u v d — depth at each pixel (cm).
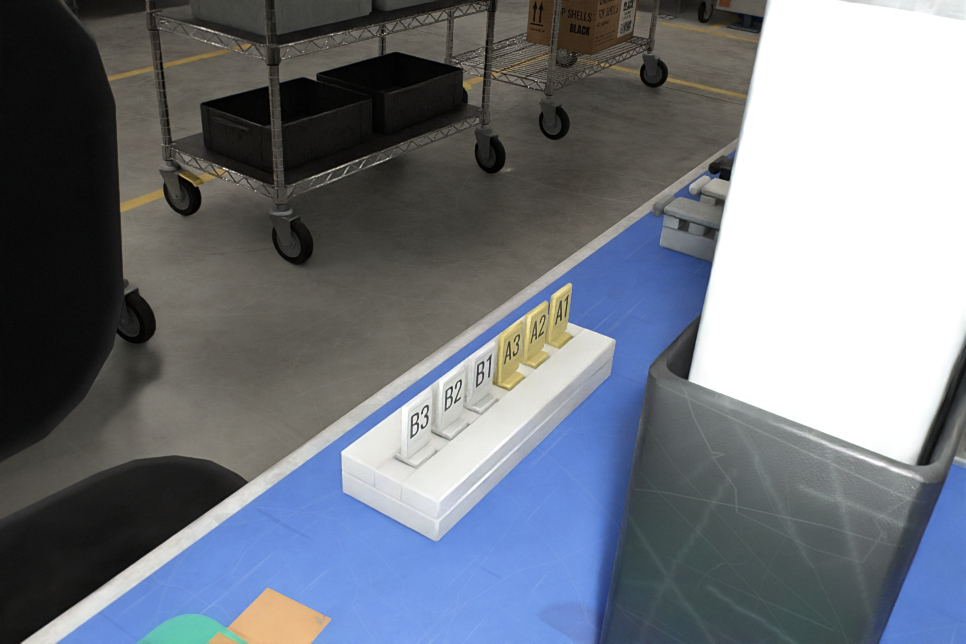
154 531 70.9
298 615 29.7
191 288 224.1
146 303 196.2
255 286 226.9
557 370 39.5
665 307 49.0
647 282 51.4
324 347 204.9
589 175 305.3
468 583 31.4
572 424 39.6
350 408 186.0
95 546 69.2
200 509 73.1
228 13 222.7
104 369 192.5
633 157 322.8
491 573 31.8
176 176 251.9
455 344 44.9
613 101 379.0
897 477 19.0
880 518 19.5
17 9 59.9
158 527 71.3
